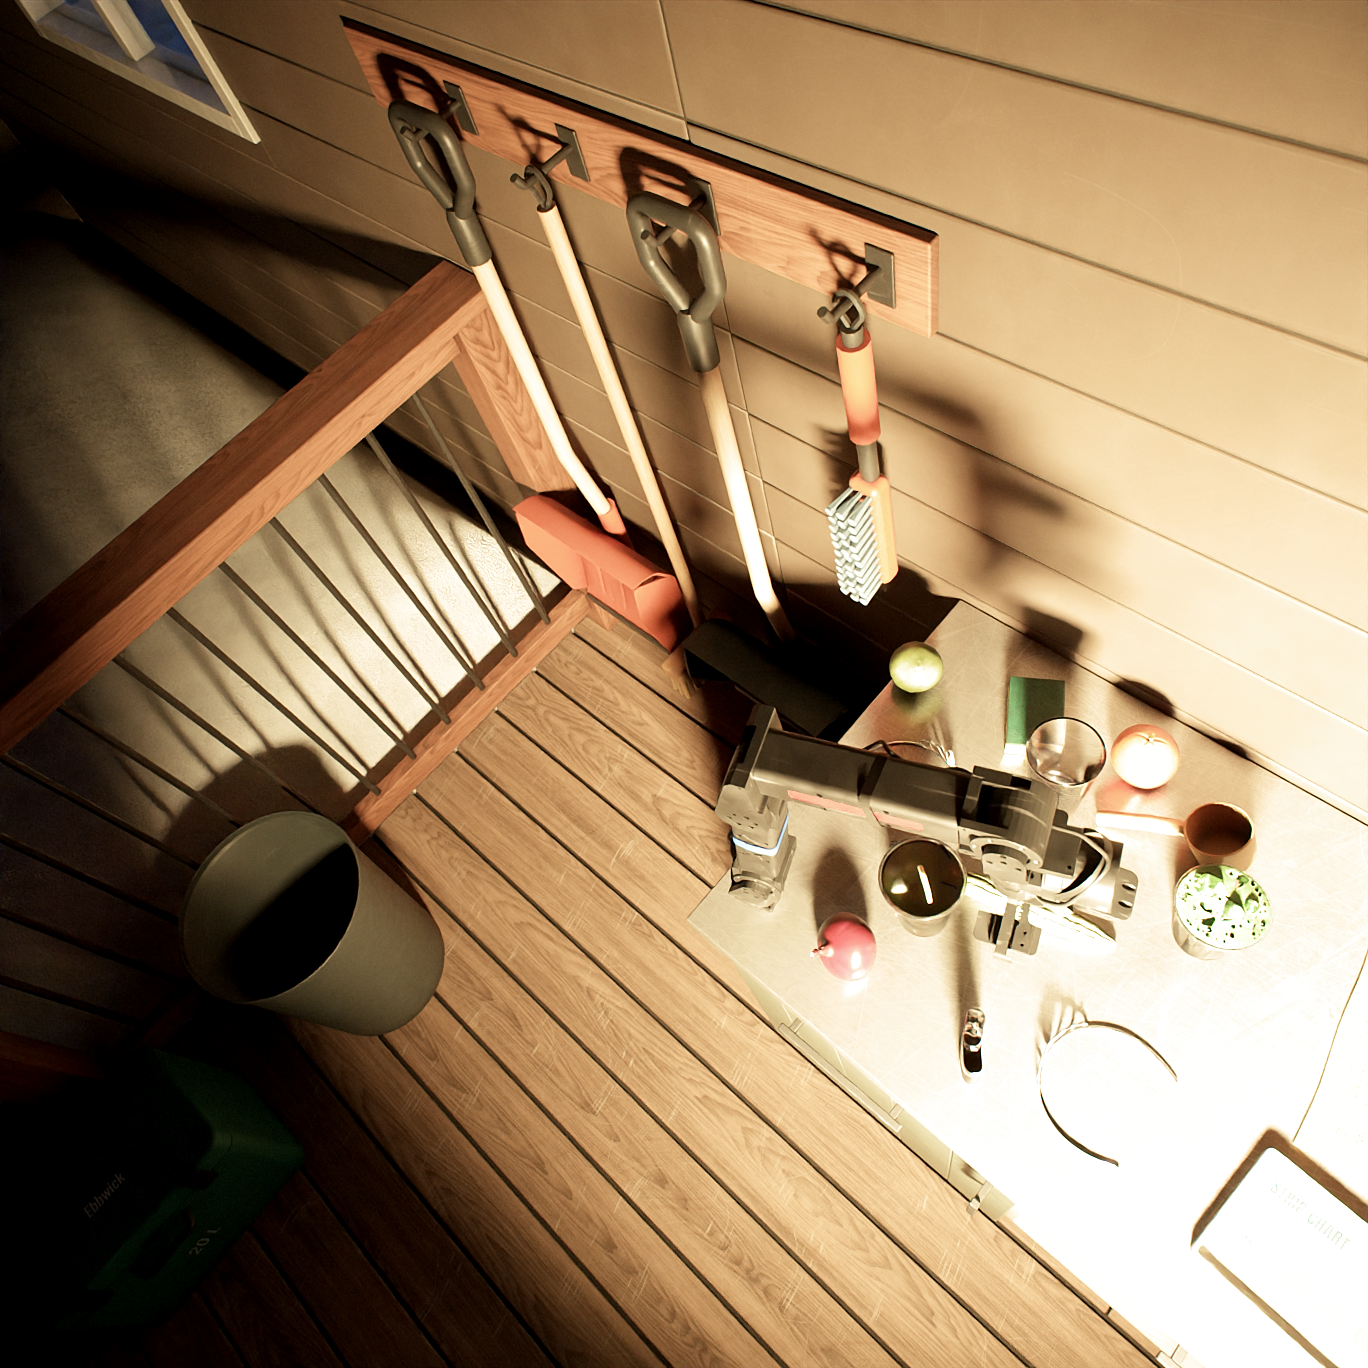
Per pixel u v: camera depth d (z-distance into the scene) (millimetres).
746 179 1116
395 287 2168
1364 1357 990
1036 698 1363
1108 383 1001
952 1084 1185
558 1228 2024
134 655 2456
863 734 1425
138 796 2282
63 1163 1953
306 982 1877
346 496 2593
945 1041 1209
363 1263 2066
